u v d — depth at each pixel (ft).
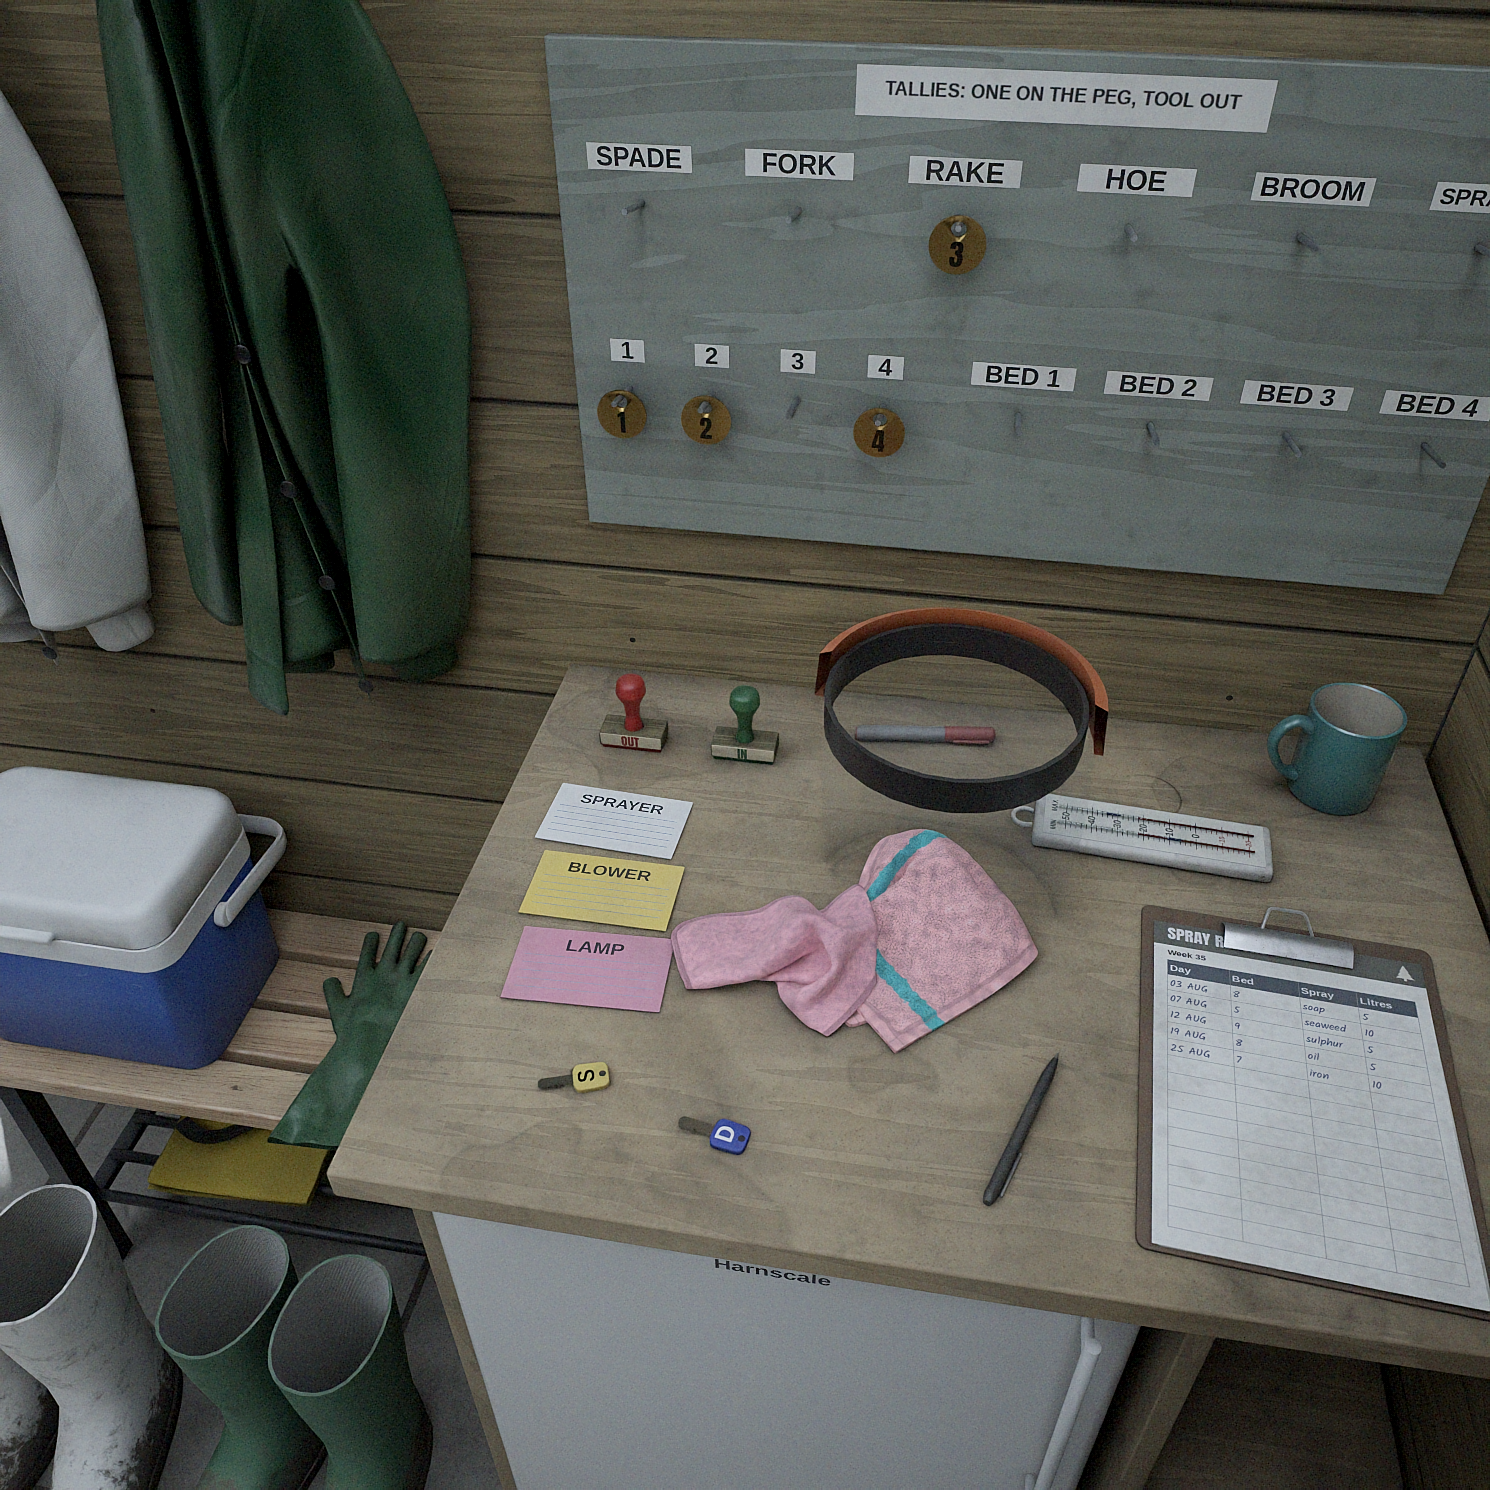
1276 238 3.174
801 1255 2.788
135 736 5.105
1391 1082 3.084
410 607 3.931
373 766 4.977
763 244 3.404
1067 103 3.065
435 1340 5.592
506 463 4.027
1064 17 3.004
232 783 5.183
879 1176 2.914
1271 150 3.053
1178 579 3.875
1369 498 3.552
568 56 3.193
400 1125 3.024
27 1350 4.455
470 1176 2.918
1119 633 4.028
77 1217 4.833
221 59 3.003
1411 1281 2.689
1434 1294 2.666
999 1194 2.870
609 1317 3.469
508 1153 2.965
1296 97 2.973
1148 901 3.574
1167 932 3.463
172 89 3.309
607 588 4.259
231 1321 4.870
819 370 3.598
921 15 3.053
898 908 3.417
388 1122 3.030
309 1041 5.031
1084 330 3.400
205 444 3.554
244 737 5.000
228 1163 5.673
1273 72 2.950
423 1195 2.910
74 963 4.569
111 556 4.171
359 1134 3.005
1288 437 3.436
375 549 3.764
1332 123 2.994
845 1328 3.282
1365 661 3.938
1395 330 3.261
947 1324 3.180
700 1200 2.870
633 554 4.158
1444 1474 3.440
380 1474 4.763
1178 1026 3.220
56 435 3.934
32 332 3.826
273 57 3.126
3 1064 4.947
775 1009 3.288
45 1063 4.951
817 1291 3.187
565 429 3.916
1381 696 3.803
